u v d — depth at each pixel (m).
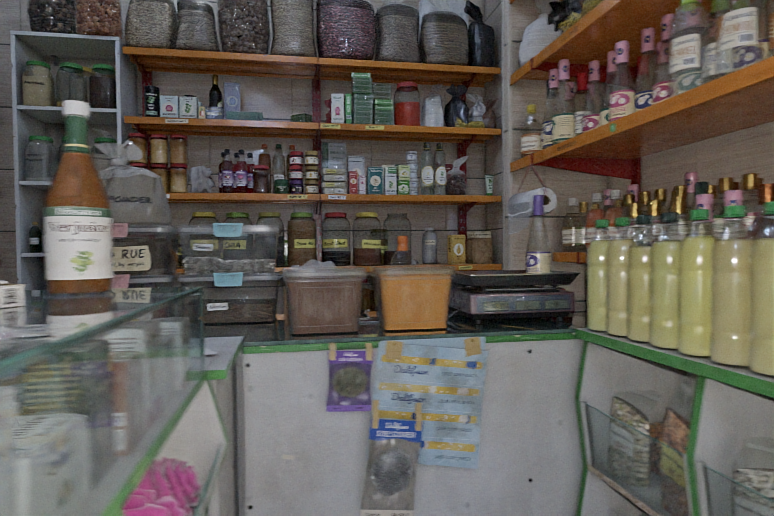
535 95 1.914
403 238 1.721
